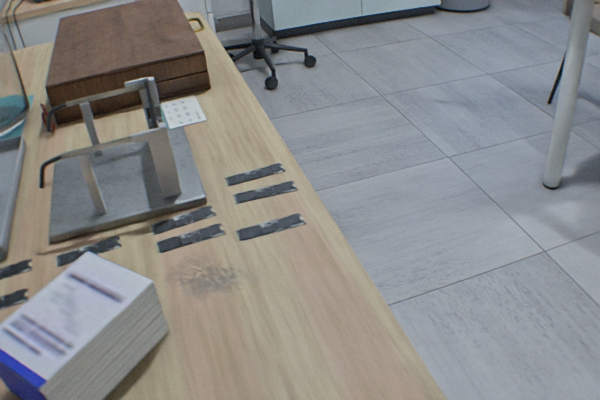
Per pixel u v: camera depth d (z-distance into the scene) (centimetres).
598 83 255.3
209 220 66.1
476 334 140.6
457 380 129.6
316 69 285.6
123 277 48.9
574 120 226.9
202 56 92.9
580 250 162.3
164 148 64.7
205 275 58.3
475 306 148.4
